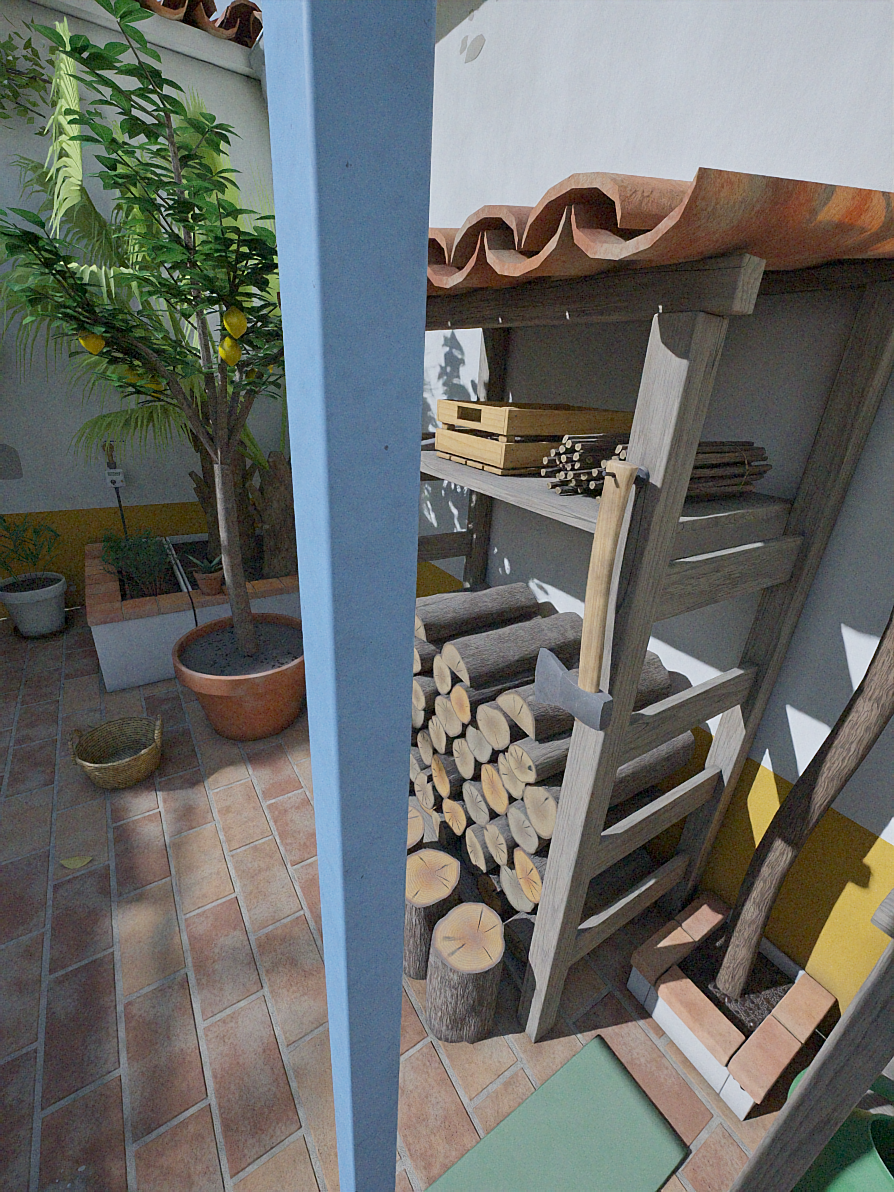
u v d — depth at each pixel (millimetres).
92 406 2556
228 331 1324
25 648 2429
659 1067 1085
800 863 1132
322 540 191
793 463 1004
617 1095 1033
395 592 213
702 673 1251
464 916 1093
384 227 158
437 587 2263
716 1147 974
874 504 908
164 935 1268
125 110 1368
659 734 918
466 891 1330
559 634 1349
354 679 218
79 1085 997
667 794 1089
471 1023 1074
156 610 2127
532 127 1387
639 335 1232
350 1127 371
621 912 1160
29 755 1796
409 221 162
